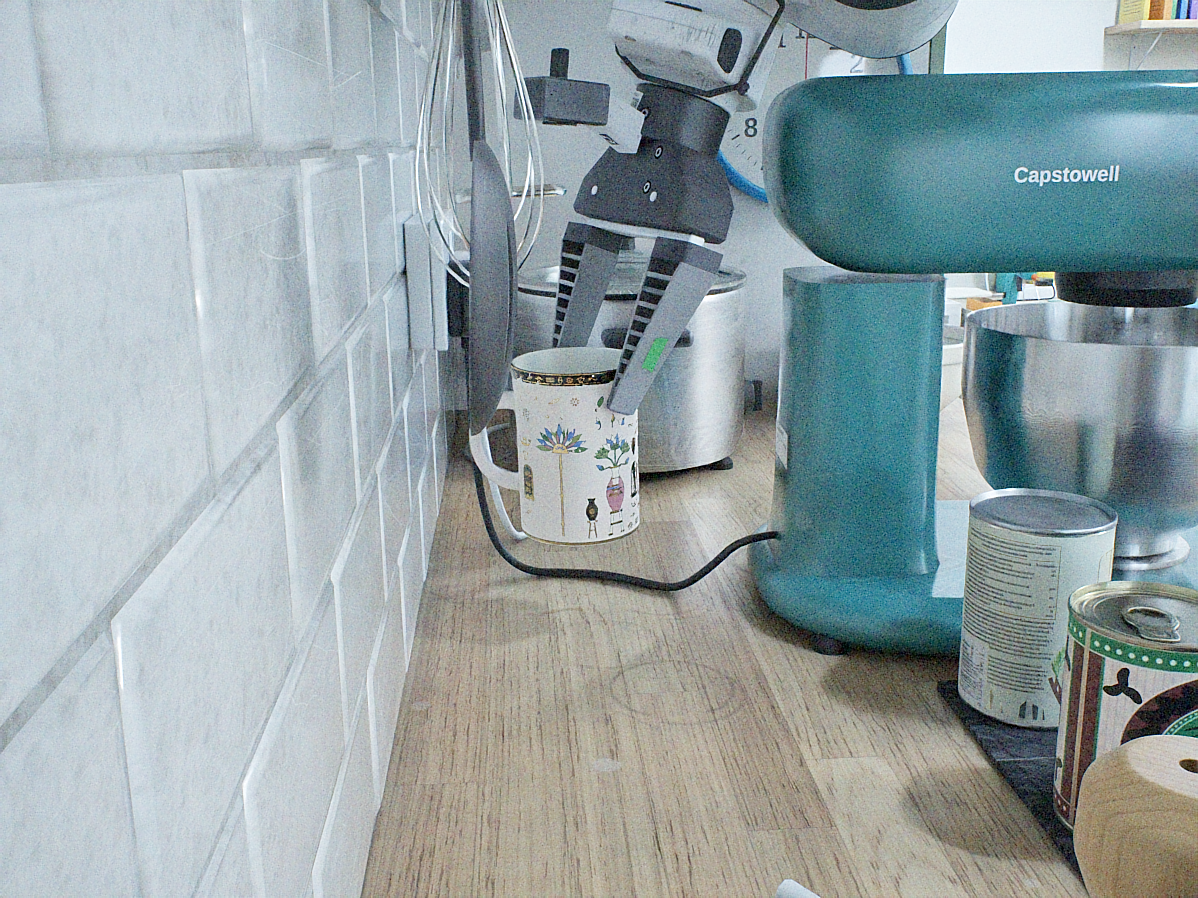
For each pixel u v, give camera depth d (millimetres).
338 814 442
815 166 706
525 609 809
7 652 164
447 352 1204
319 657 409
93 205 204
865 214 708
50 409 182
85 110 200
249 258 322
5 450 165
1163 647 487
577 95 658
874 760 608
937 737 631
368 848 525
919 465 753
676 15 624
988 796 574
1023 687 624
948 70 3637
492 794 580
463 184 1357
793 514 774
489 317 369
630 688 690
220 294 288
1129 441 708
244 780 305
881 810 563
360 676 508
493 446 1245
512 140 1349
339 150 506
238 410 302
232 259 302
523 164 1356
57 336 186
